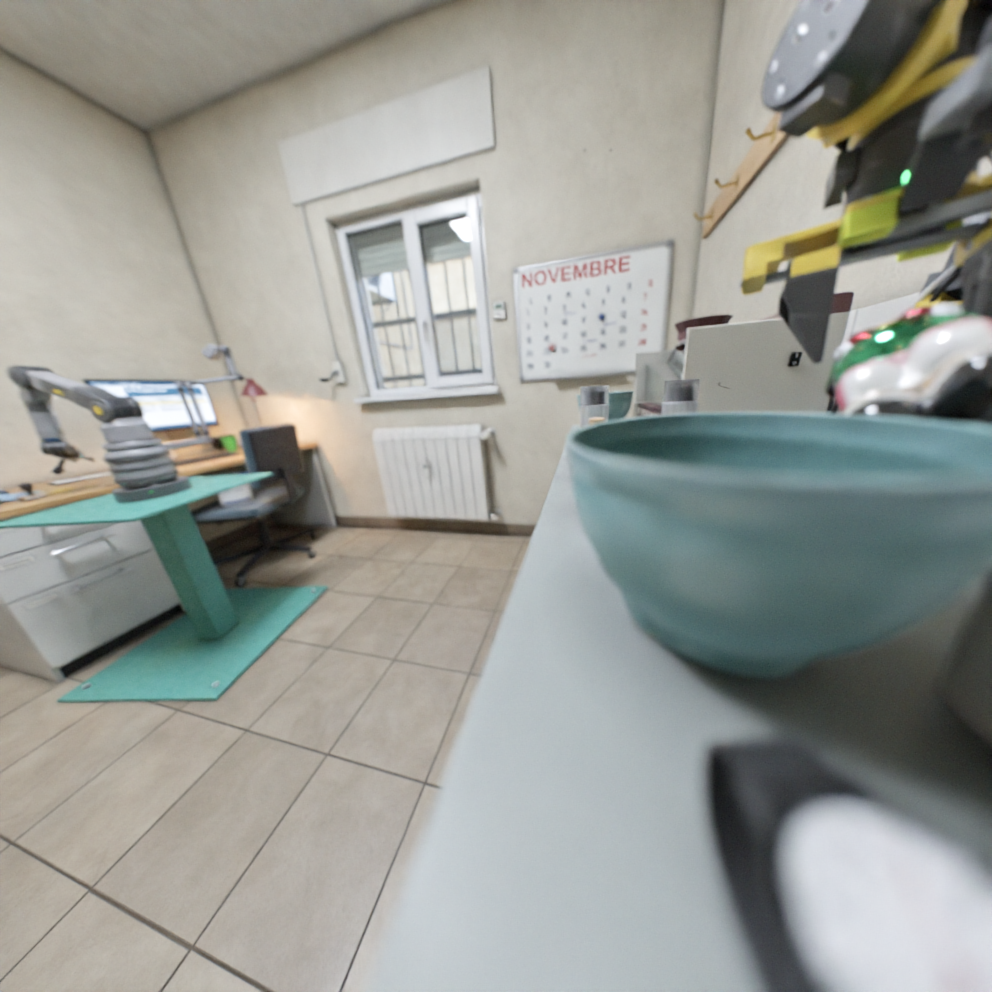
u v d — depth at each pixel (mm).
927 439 130
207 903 640
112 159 1751
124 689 1143
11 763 932
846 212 192
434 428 1945
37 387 1085
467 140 1490
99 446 1710
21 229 1471
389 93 1520
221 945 588
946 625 153
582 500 144
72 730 1018
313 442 2337
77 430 1636
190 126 1812
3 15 1304
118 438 1078
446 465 1975
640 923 75
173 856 711
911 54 161
